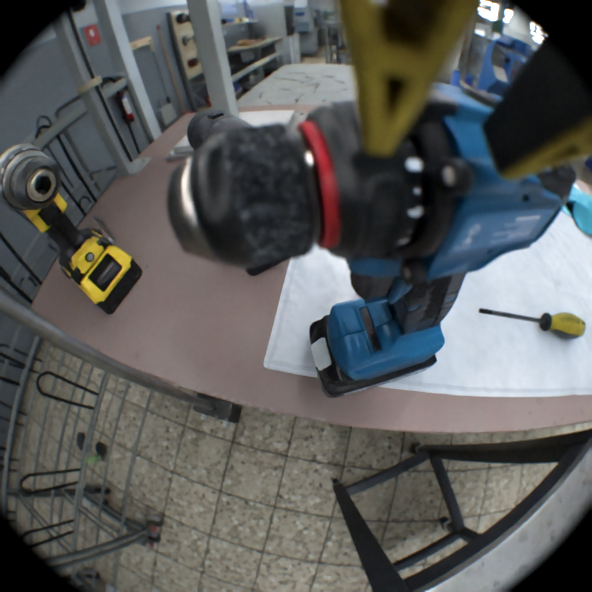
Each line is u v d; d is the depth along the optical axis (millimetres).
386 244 70
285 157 56
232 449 1012
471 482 808
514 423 201
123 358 280
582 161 2528
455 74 2693
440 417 223
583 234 333
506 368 234
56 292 349
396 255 88
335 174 56
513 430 198
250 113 550
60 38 169
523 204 56
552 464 717
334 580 648
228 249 65
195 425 1071
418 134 52
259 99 767
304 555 734
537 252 314
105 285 289
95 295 277
